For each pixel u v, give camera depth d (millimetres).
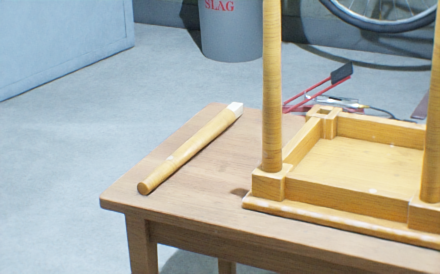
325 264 1569
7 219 2545
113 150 2931
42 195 2667
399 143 1782
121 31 3761
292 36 3822
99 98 3341
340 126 1826
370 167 1707
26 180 2759
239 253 1648
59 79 3534
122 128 3087
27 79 3402
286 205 1586
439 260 1449
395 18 3586
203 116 2007
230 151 1840
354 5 3643
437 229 1474
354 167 1709
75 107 3270
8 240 2441
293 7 3770
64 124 3135
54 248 2395
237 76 3496
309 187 1572
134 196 1680
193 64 3635
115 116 3183
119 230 2468
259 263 1636
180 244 1705
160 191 1695
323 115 1815
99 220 2522
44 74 3466
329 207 1570
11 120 3183
